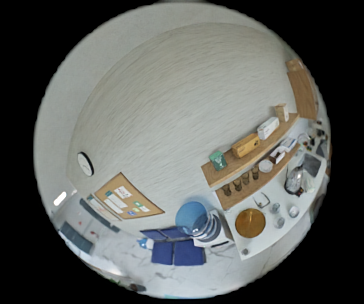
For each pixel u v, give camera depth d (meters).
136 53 0.286
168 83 0.386
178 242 0.885
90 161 0.542
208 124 0.473
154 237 0.952
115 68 0.309
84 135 0.459
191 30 0.219
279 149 0.447
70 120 0.321
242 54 0.279
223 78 0.370
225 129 0.484
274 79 0.312
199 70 0.357
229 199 0.494
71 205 1.335
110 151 0.519
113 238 1.573
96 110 0.402
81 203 1.302
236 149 0.384
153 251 0.804
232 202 0.461
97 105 0.390
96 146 0.500
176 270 0.559
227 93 0.404
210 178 0.415
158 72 0.357
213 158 0.401
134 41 0.208
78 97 0.263
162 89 0.398
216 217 0.632
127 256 0.893
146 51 0.289
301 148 0.431
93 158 0.539
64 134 0.325
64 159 0.481
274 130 0.342
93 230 1.631
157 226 0.949
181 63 0.340
